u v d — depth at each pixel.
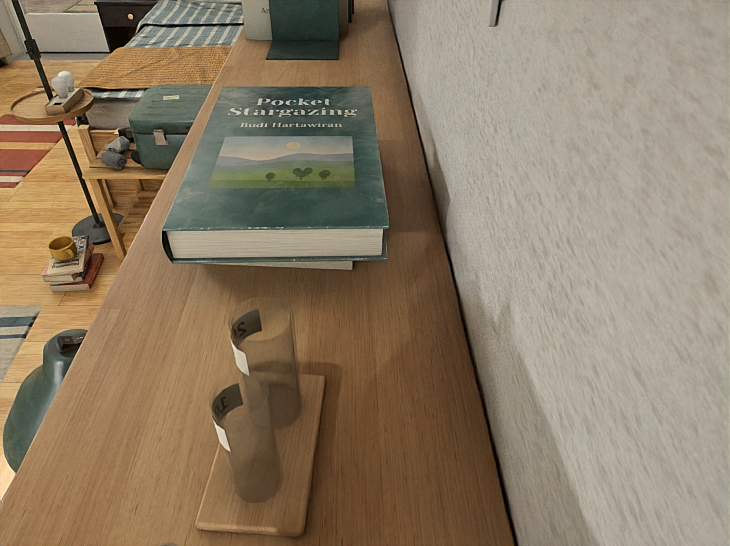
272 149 0.397
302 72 0.681
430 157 0.490
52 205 2.628
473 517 0.246
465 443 0.275
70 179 2.821
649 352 0.135
